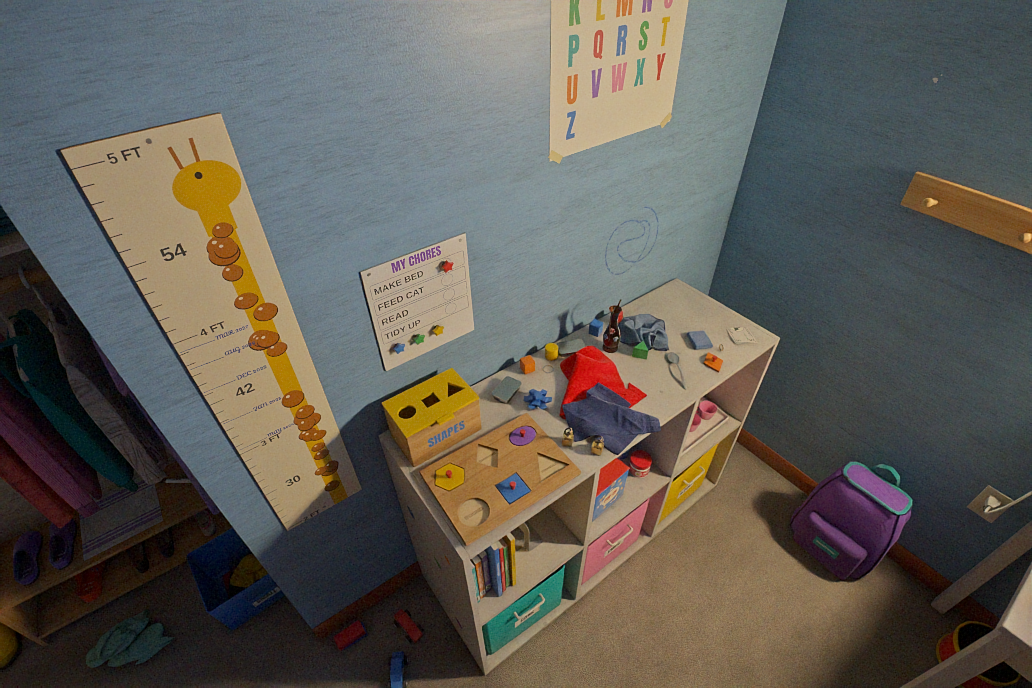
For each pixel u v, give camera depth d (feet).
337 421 3.788
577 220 4.214
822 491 5.420
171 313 2.645
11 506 5.051
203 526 5.932
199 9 2.074
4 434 3.364
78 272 2.305
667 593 5.511
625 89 3.759
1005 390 4.153
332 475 4.035
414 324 3.724
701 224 5.440
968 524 4.841
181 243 2.499
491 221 3.666
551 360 4.697
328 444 3.831
